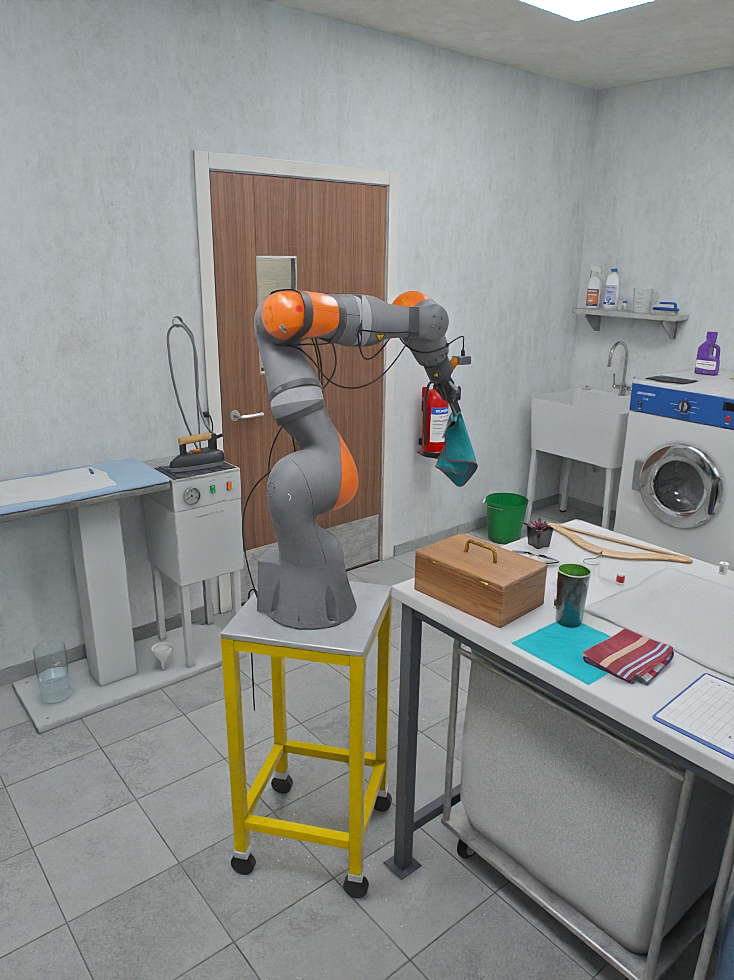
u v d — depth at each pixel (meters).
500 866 1.916
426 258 3.835
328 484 1.745
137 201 2.798
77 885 1.998
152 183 2.817
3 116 2.435
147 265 2.888
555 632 1.588
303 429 1.760
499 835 1.928
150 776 2.430
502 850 1.962
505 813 1.886
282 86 3.061
